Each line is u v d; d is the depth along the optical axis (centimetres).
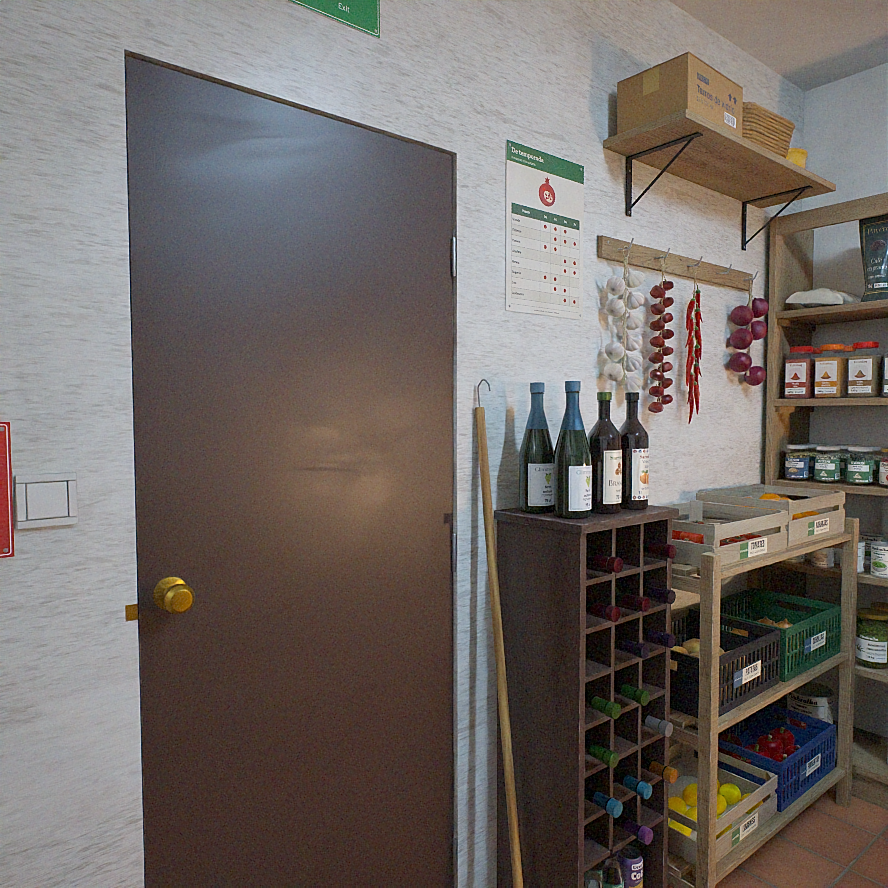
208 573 125.0
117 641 114.6
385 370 148.1
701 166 204.7
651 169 205.4
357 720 146.8
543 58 174.3
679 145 188.4
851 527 223.3
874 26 222.2
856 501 257.8
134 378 115.7
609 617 149.4
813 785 217.5
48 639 108.1
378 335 146.7
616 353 187.3
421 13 149.6
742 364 230.8
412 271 151.8
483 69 161.6
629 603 159.1
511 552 165.5
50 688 108.5
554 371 181.1
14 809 105.9
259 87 126.8
